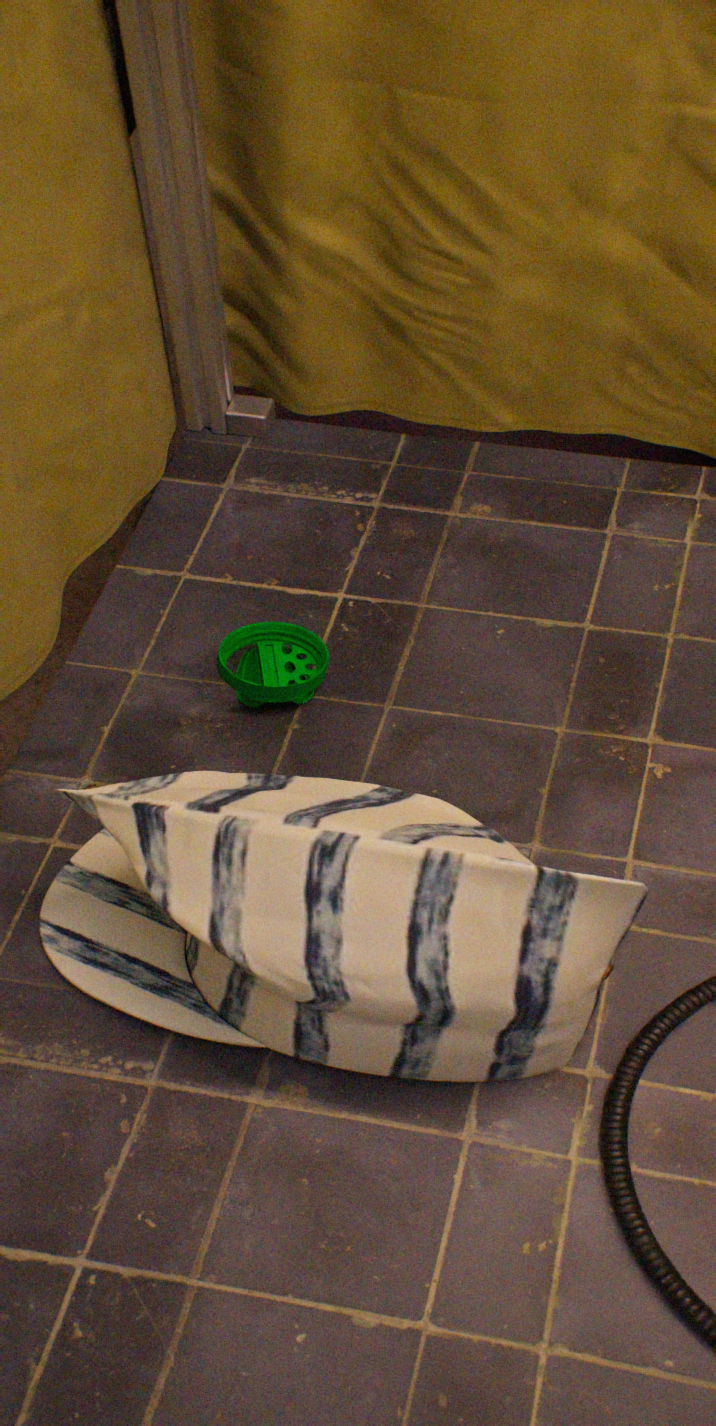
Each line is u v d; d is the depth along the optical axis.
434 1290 0.786
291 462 1.193
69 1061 0.867
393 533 1.141
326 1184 0.820
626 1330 0.774
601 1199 0.814
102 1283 0.790
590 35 0.926
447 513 1.155
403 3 0.924
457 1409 0.752
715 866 0.947
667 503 1.159
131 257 1.041
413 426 1.451
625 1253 0.797
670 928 0.919
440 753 1.006
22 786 0.991
